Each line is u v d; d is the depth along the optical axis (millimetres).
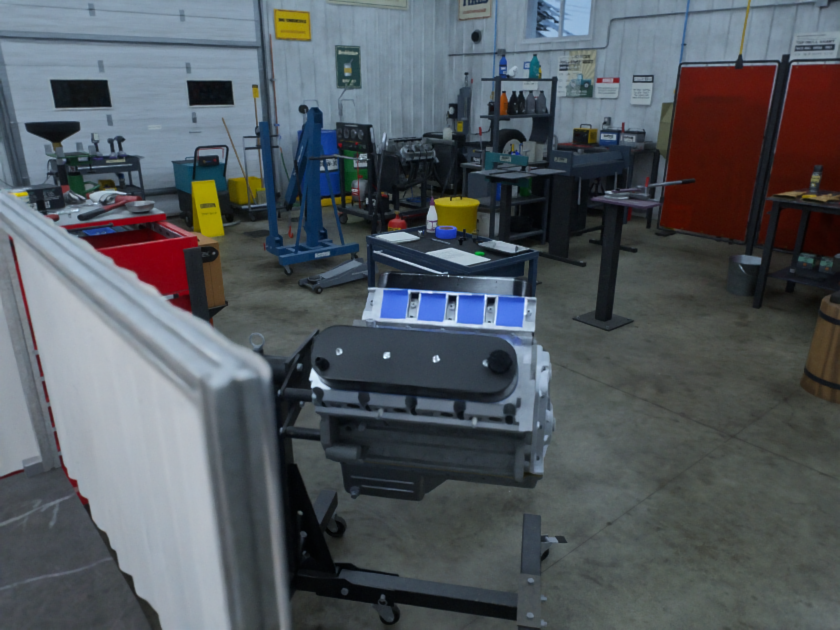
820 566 2306
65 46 7037
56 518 1478
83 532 1432
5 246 1460
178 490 852
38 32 6843
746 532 2481
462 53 10234
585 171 6102
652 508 2620
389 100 10058
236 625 616
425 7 10017
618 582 2230
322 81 9226
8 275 1487
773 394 3585
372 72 9721
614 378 3776
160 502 943
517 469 1583
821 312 3513
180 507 863
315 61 9051
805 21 6467
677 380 3752
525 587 1960
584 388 3651
